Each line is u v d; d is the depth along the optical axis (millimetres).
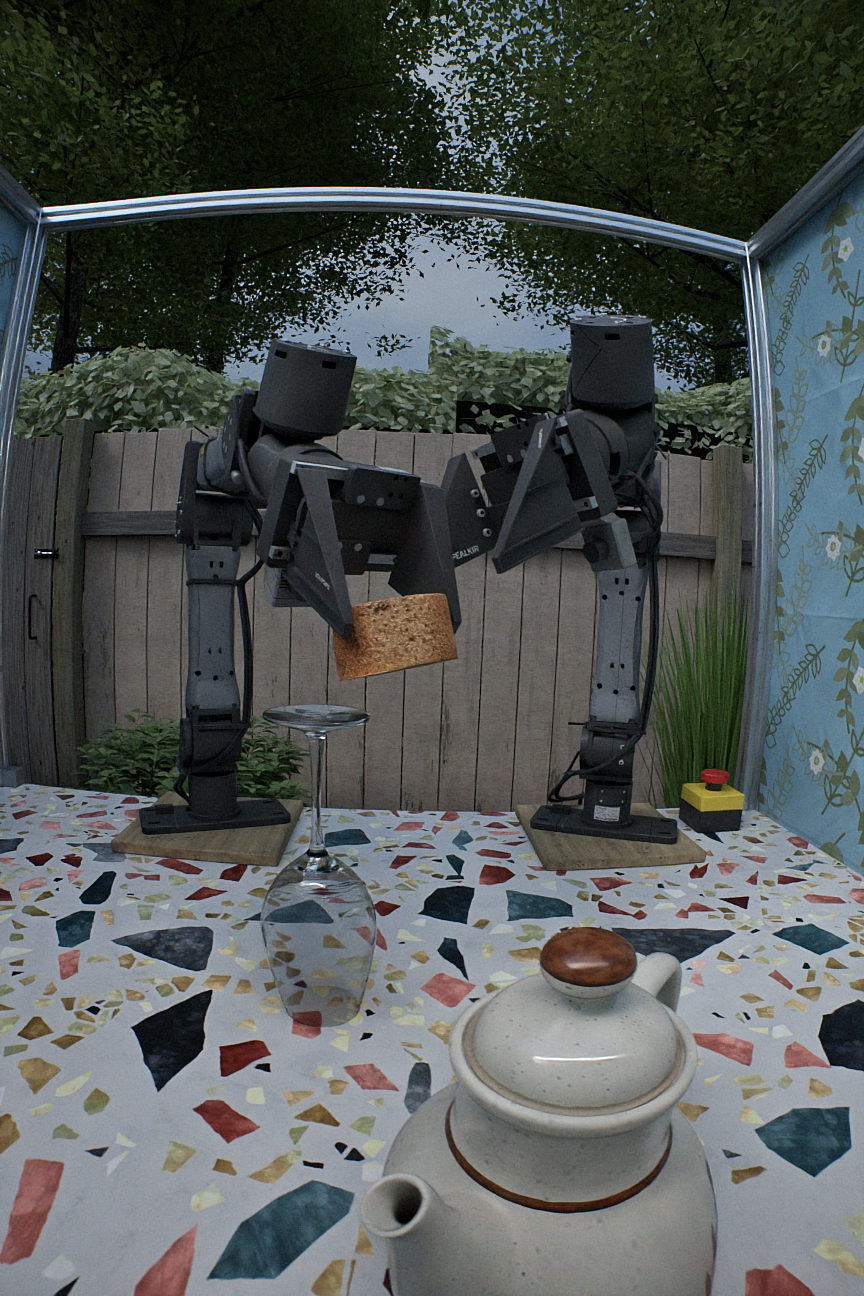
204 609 717
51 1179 236
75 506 2102
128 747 1767
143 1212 226
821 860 703
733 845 775
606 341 409
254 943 511
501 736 2387
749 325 874
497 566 369
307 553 379
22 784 842
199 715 717
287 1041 381
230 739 725
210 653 728
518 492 372
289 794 1753
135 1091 303
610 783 800
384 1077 353
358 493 394
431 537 412
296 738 2328
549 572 2350
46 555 2105
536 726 2394
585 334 414
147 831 692
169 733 1811
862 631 688
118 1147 259
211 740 713
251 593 2272
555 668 2382
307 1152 278
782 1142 275
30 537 2095
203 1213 229
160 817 728
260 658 2294
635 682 758
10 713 2141
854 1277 209
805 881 646
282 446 446
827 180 617
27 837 657
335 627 356
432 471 2287
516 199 811
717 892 637
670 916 588
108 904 538
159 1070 327
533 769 2407
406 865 710
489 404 2813
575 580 2360
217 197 774
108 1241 212
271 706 2311
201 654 716
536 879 683
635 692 756
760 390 865
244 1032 384
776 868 691
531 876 691
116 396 2503
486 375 2829
